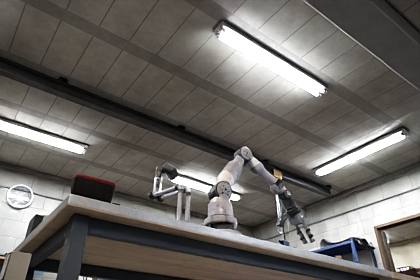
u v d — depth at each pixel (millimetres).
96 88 3303
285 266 1228
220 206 1268
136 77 3179
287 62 2999
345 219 5134
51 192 4698
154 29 2725
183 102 3485
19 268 933
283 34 2771
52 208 4616
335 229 5214
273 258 1209
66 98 3190
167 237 994
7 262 926
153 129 3616
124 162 4514
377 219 4744
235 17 2634
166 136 3728
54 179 4777
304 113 3646
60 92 3119
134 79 3201
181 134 3830
